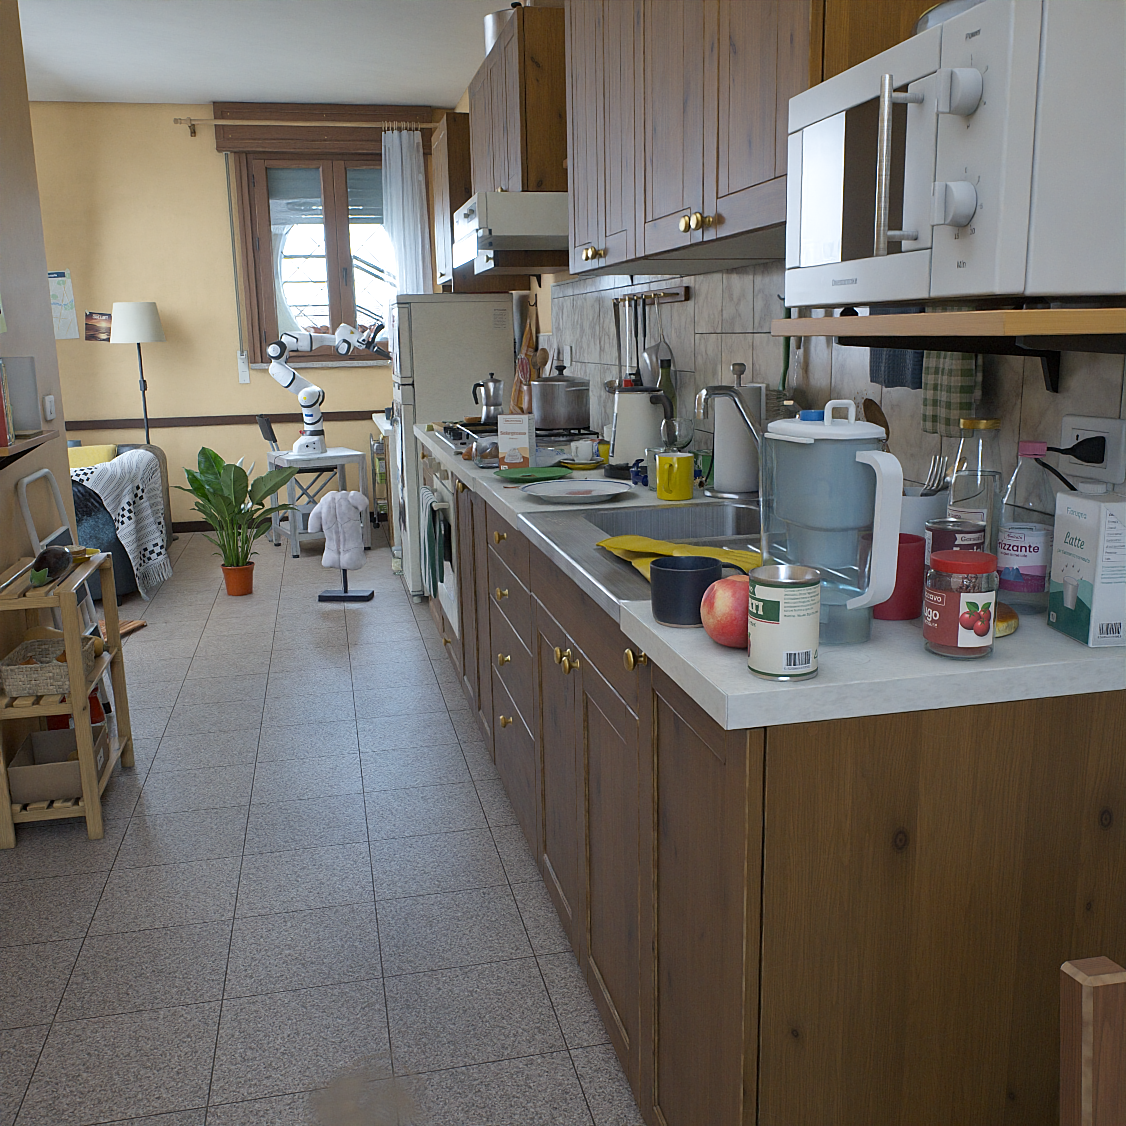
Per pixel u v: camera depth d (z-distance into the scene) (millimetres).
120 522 5242
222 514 5345
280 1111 1810
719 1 1672
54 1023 2056
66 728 3136
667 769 1415
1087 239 975
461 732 3531
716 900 1258
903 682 1135
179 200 6914
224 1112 1810
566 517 2173
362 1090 1857
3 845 2770
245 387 7229
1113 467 1360
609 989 1827
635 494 2451
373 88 6517
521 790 2568
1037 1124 1300
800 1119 1222
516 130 3391
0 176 3265
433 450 3763
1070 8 928
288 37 5370
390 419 6315
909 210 1096
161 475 6289
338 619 4981
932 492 1585
